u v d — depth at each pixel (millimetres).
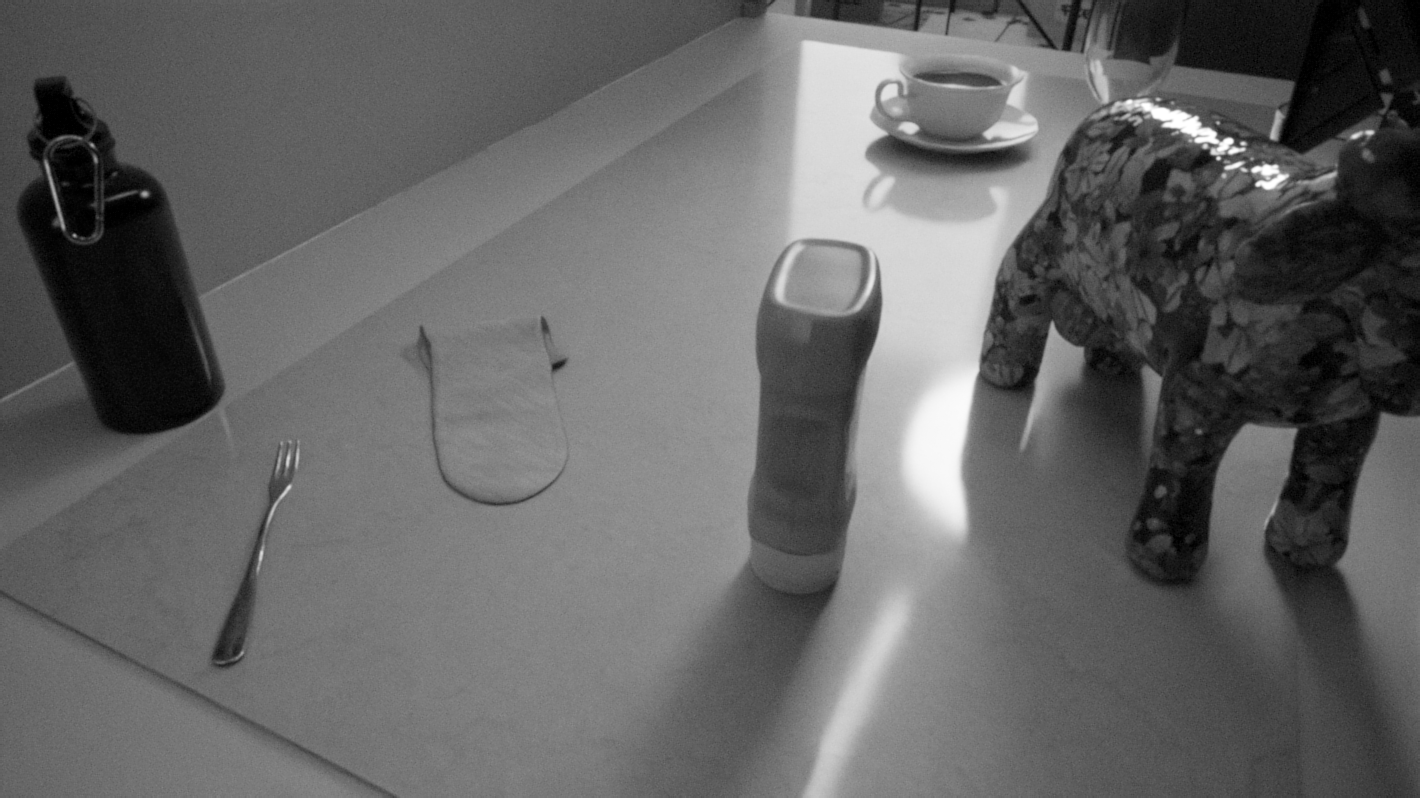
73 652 400
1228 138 416
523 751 361
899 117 866
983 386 563
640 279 666
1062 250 487
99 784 351
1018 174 831
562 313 627
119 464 500
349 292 652
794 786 350
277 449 507
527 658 396
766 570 426
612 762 357
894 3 4827
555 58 931
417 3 750
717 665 394
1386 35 568
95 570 435
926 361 585
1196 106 453
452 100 816
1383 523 474
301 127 682
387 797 347
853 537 457
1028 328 535
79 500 473
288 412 534
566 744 363
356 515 466
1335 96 611
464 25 804
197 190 621
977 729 371
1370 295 328
